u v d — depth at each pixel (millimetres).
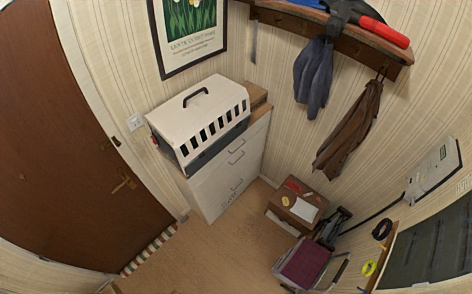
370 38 479
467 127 479
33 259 383
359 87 860
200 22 785
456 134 565
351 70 835
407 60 433
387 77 708
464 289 135
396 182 999
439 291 201
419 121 710
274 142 1619
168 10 614
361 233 1138
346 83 898
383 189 1106
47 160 460
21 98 271
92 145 660
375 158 1030
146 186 1131
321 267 1012
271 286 1431
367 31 500
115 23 476
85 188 702
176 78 897
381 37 493
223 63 1117
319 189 1594
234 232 1748
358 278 735
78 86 485
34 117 351
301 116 1252
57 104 430
